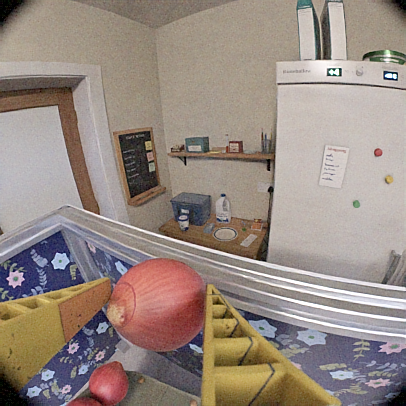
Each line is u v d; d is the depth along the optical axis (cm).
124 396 22.1
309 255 78.0
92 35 89.1
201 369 46.4
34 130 91.2
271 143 123.5
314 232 73.1
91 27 86.4
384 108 45.0
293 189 71.0
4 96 69.0
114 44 104.8
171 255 23.3
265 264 20.6
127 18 106.1
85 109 105.7
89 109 103.7
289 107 60.1
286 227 78.5
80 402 16.6
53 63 74.1
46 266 38.0
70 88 104.0
